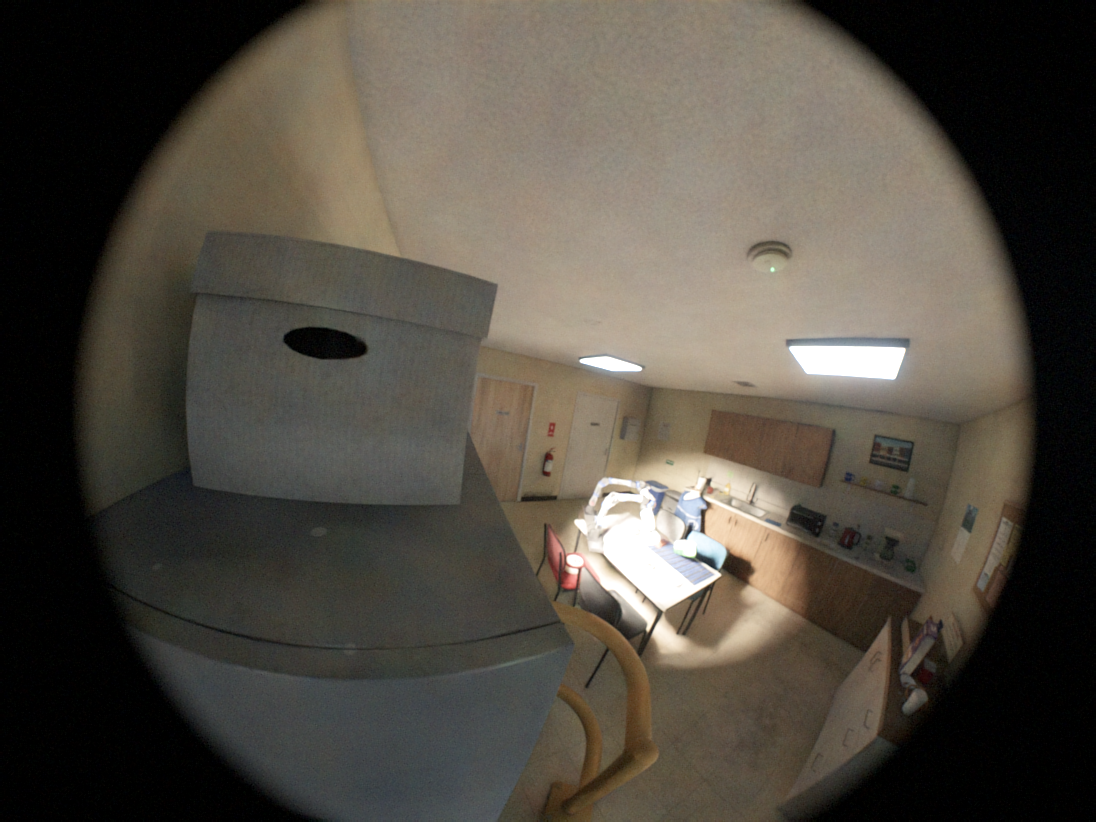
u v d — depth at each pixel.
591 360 2.901
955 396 0.527
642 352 2.158
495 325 2.099
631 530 2.229
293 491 0.176
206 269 0.094
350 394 0.197
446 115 0.292
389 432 0.222
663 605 1.254
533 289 1.203
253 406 0.148
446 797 0.103
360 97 0.206
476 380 3.443
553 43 0.157
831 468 2.023
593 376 4.318
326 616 0.089
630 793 0.472
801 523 2.142
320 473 0.190
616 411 4.671
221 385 0.127
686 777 0.508
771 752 0.488
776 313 0.816
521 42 0.156
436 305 0.220
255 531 0.117
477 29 0.128
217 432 0.128
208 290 0.101
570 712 0.981
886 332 0.538
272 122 0.097
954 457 0.773
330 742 0.053
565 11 0.104
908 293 0.321
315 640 0.073
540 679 0.112
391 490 0.229
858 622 1.054
